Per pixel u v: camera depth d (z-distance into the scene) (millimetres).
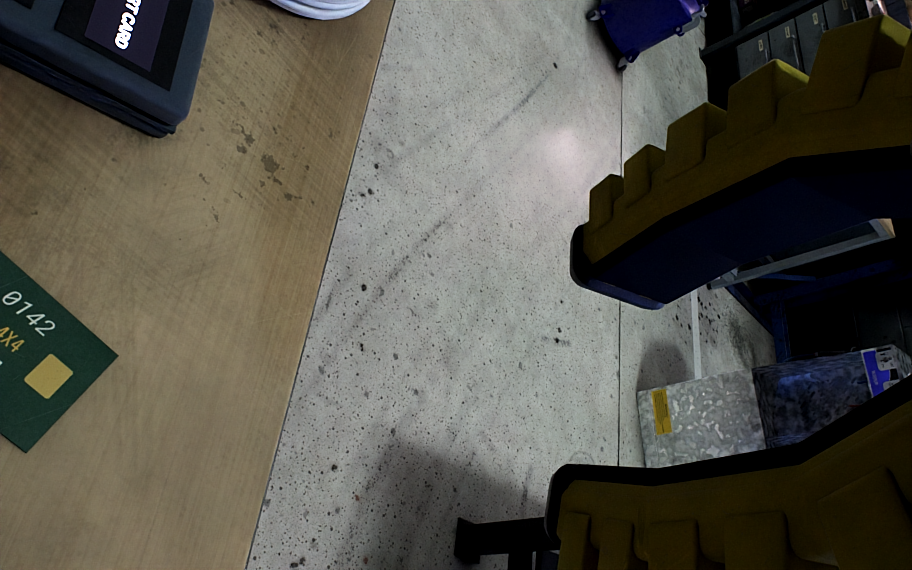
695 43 4381
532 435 2102
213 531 333
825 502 79
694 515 96
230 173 395
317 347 1607
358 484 1587
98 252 329
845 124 92
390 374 1749
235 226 388
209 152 389
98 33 324
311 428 1536
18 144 315
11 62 318
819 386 2510
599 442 2358
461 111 2291
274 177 417
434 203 2060
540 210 2485
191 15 367
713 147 115
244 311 378
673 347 2973
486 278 2146
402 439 1720
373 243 1830
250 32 434
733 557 87
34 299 302
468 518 1812
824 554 79
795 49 3866
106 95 337
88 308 318
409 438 1738
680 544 96
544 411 2179
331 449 1559
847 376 2416
